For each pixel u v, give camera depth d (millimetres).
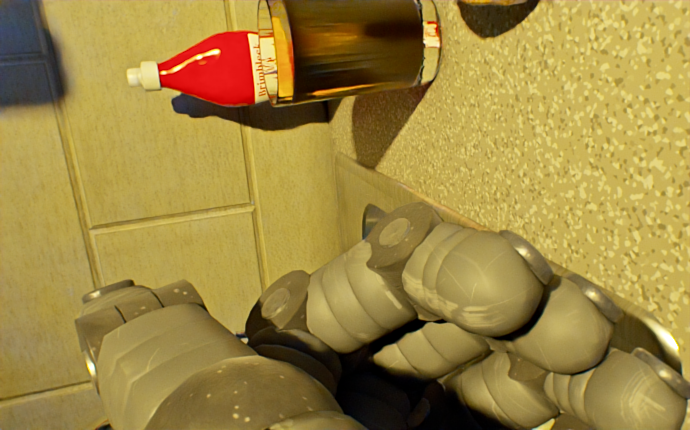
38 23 579
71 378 684
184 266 688
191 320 72
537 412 94
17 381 666
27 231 626
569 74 249
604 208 240
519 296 68
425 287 76
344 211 673
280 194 699
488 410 97
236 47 541
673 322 213
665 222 209
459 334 92
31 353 662
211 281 703
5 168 603
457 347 93
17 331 651
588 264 256
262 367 54
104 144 625
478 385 99
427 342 95
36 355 664
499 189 322
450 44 352
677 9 190
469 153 350
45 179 617
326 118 691
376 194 540
